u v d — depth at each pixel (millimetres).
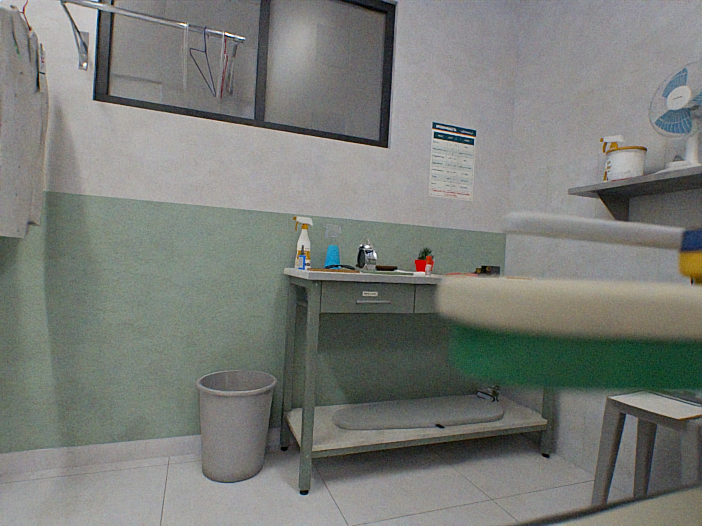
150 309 1837
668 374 331
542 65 2332
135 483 1640
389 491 1681
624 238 727
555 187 2194
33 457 1687
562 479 1854
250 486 1663
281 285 2043
